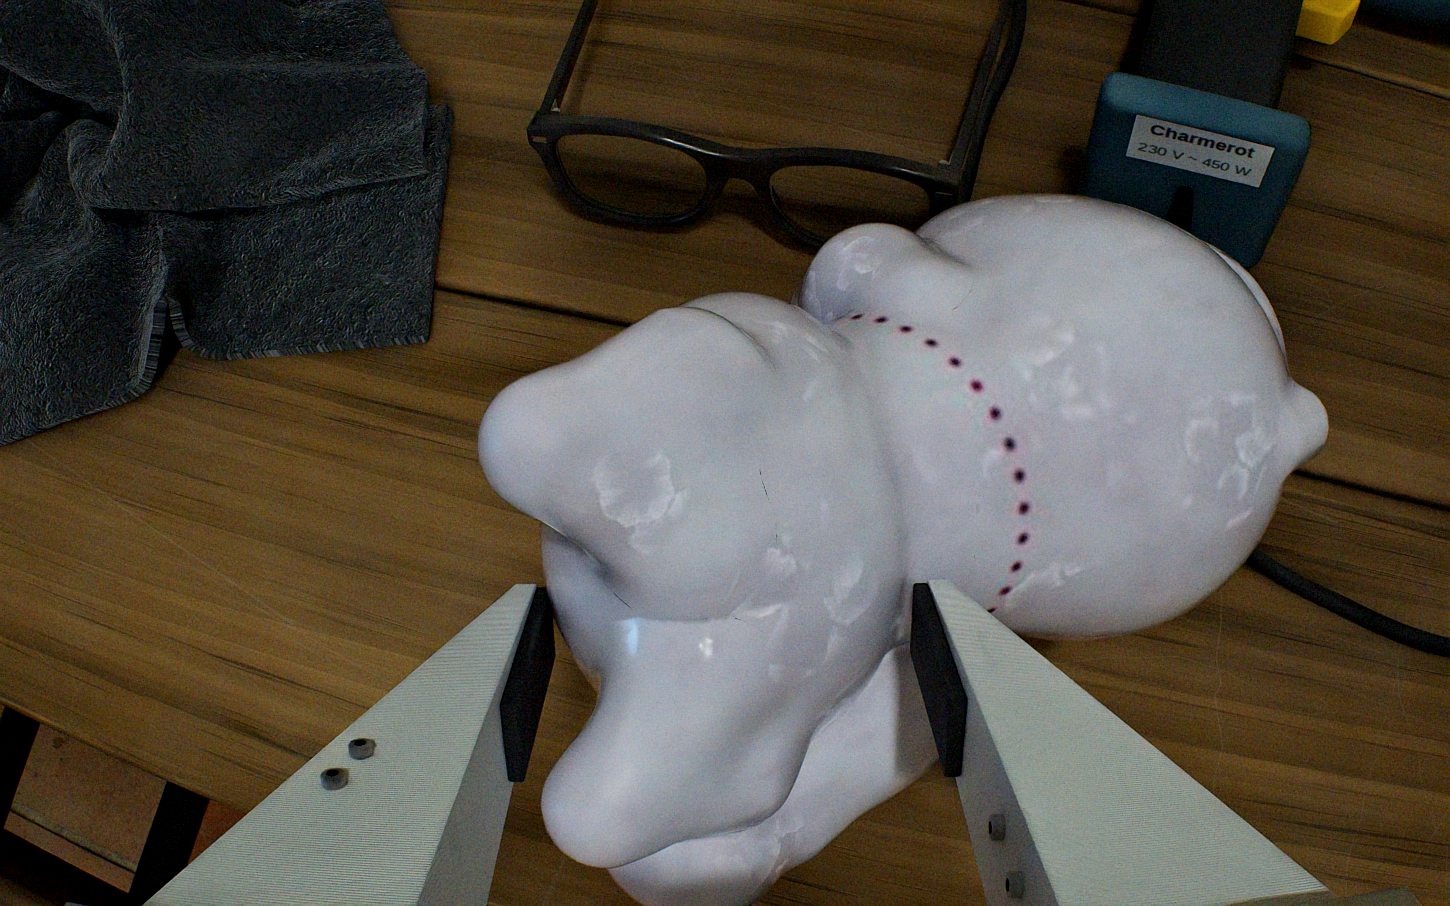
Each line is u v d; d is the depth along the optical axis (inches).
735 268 14.96
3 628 13.48
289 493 14.03
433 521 13.74
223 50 15.64
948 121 15.78
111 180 14.60
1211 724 12.13
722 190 14.49
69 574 13.75
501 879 11.95
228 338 14.86
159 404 14.72
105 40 15.28
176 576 13.65
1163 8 14.05
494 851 5.19
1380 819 11.48
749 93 16.20
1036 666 5.59
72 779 47.77
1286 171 12.66
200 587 13.57
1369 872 11.25
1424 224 14.68
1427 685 12.05
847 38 16.55
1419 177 15.03
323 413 14.47
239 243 15.53
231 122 15.03
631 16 17.02
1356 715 12.00
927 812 11.99
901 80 16.14
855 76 16.22
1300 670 12.28
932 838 11.87
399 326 14.73
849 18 16.72
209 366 14.91
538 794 12.32
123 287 15.19
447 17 17.34
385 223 15.48
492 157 16.03
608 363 5.45
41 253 15.50
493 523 13.69
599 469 5.26
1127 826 4.24
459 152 16.12
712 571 5.60
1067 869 4.00
